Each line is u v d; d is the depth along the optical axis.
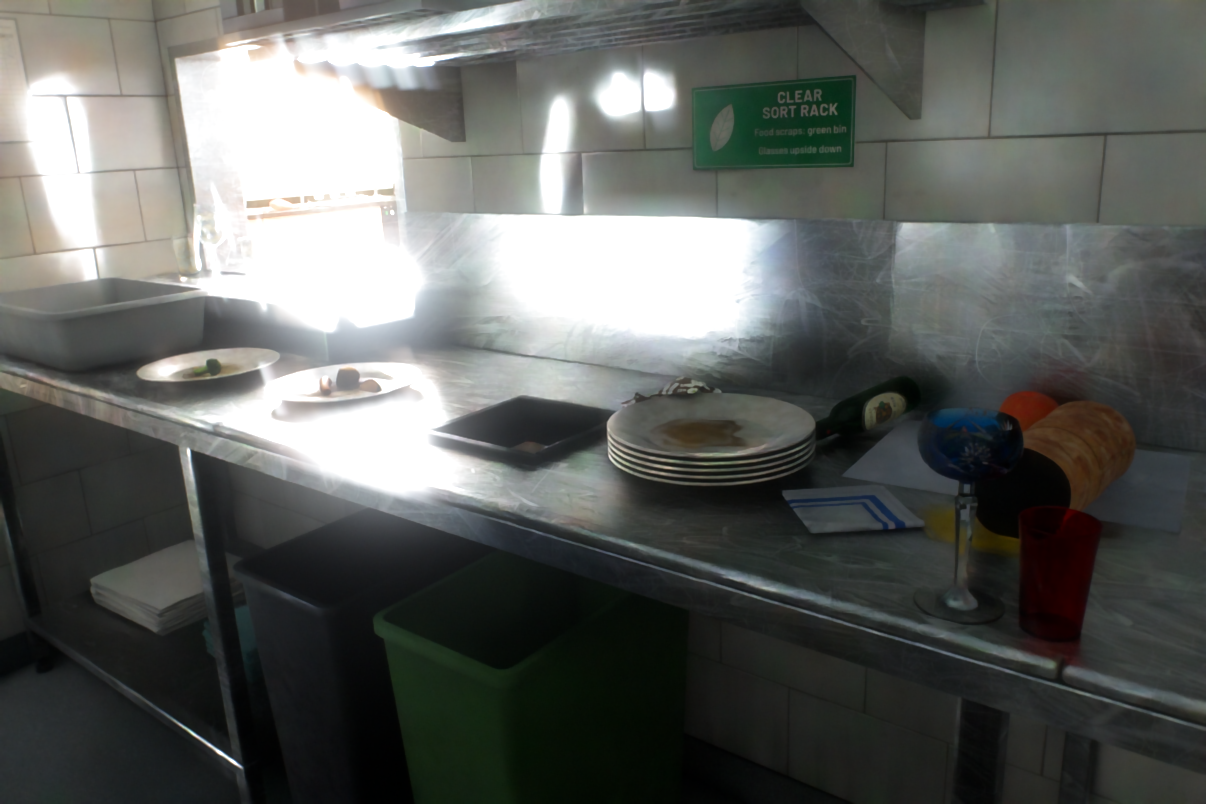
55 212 2.458
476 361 1.936
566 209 1.833
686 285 1.676
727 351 1.654
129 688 2.107
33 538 2.520
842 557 0.975
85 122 2.488
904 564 0.953
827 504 1.104
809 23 1.420
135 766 2.099
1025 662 0.749
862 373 1.504
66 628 2.392
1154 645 0.785
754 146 1.545
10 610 2.497
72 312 1.938
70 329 1.957
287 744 1.722
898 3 1.264
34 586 2.454
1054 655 0.746
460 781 1.420
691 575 0.951
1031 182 1.299
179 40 2.544
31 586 2.448
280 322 2.076
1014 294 1.329
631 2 1.129
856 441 1.334
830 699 1.717
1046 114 1.267
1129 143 1.214
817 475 1.210
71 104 2.454
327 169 8.568
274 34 1.461
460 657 1.321
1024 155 1.296
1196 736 0.681
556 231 1.836
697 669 1.904
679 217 1.651
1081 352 1.292
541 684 1.346
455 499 1.156
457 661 1.315
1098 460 1.011
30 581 2.444
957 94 1.332
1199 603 0.849
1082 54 1.223
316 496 2.655
